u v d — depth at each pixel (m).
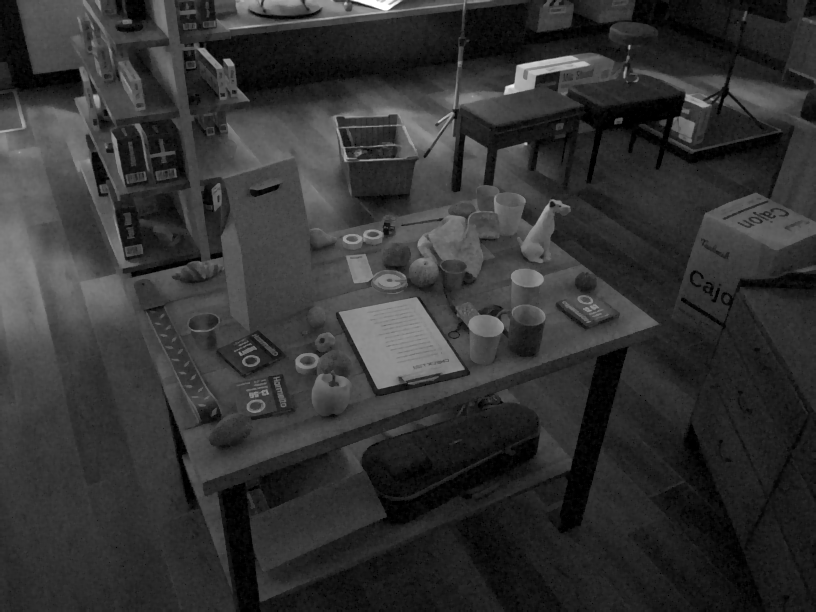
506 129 3.689
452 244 2.060
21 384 2.778
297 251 1.759
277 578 1.918
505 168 4.391
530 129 3.809
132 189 3.050
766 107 5.314
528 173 4.345
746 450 2.145
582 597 2.132
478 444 2.151
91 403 2.708
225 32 2.861
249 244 1.659
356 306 1.884
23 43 5.020
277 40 5.133
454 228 2.112
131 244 3.207
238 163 3.277
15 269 3.388
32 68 5.151
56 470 2.452
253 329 1.784
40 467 2.461
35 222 3.728
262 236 1.675
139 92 2.887
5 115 4.796
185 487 2.331
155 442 2.563
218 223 3.518
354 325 1.812
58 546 2.218
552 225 2.018
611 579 2.182
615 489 2.453
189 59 3.281
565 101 3.928
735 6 4.536
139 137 2.981
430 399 1.614
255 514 1.931
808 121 2.884
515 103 3.895
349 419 1.558
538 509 2.377
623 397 2.812
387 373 1.672
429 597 2.118
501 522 2.332
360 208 3.948
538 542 2.277
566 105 3.882
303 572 1.933
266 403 1.574
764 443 2.028
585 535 2.304
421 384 1.648
